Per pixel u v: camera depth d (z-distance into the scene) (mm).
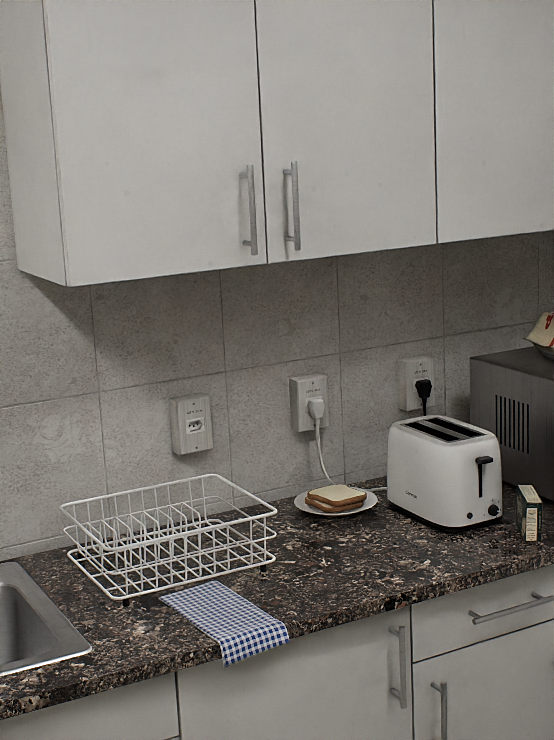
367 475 2875
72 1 2004
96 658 1993
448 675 2344
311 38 2230
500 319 2986
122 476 2566
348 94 2289
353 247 2356
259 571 2331
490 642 2382
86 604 2213
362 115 2312
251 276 2629
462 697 2373
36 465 2468
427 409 2926
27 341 2411
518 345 3029
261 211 2245
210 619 2118
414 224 2416
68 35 2011
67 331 2448
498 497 2509
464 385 2968
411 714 2316
